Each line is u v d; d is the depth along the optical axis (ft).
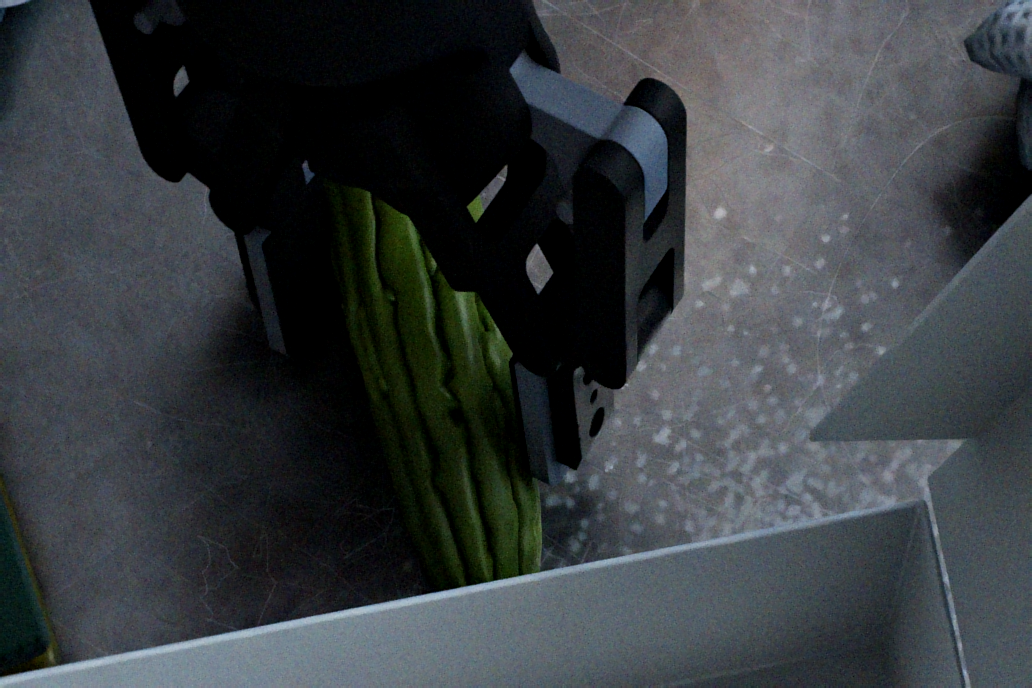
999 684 1.809
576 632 1.972
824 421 1.766
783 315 2.216
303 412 2.195
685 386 2.198
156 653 1.858
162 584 2.151
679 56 2.291
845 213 2.244
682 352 2.207
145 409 2.197
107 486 2.177
